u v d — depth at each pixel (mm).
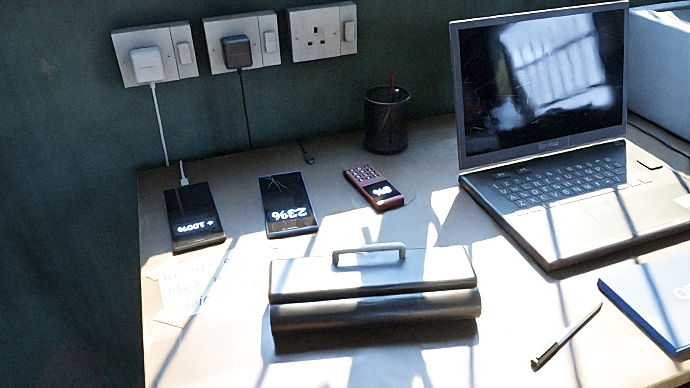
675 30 894
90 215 958
